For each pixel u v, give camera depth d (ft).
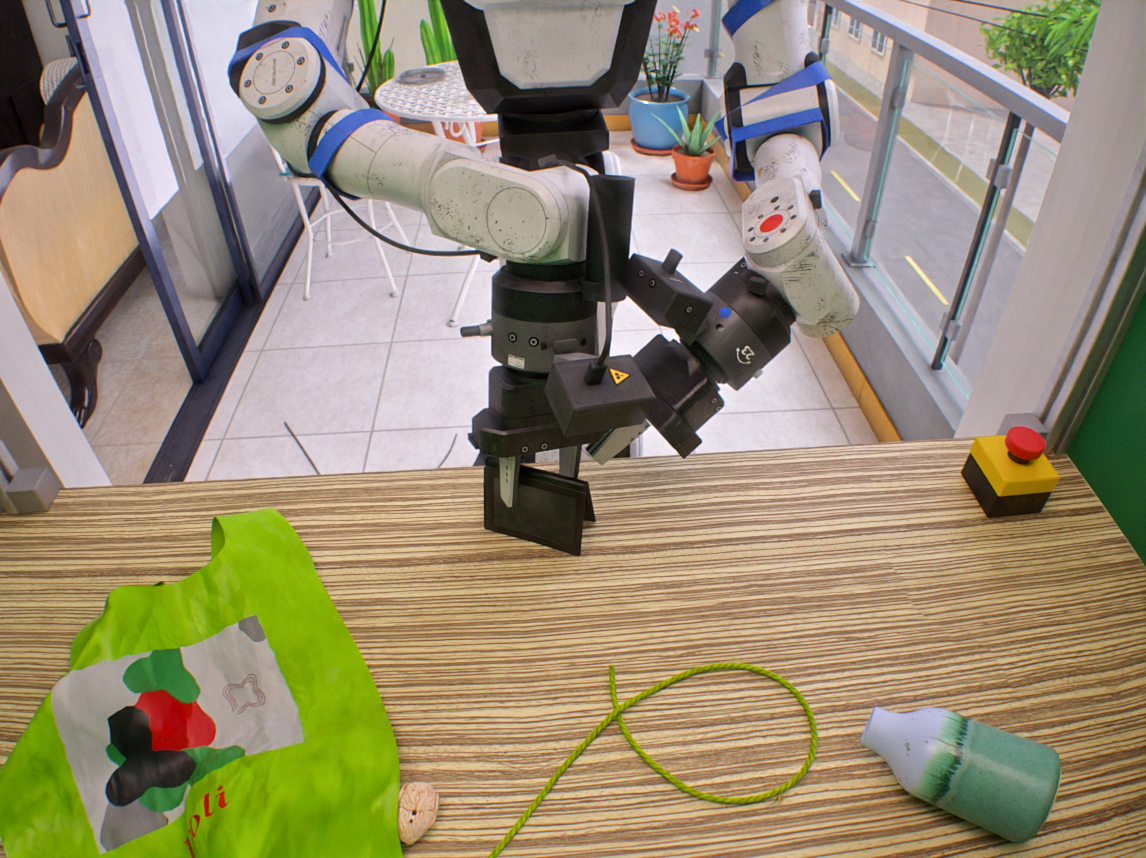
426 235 9.347
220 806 1.541
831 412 6.543
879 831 1.605
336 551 2.301
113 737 1.690
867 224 6.525
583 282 1.854
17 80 9.862
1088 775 1.649
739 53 2.554
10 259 5.347
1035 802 1.420
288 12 1.976
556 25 2.346
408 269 8.674
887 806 1.649
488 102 2.625
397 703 1.904
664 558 2.258
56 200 5.942
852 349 6.728
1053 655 1.928
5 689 1.897
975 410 3.502
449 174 1.738
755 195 2.216
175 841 1.598
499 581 2.205
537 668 1.981
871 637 2.016
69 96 5.887
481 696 1.919
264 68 1.888
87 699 1.670
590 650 2.020
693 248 8.928
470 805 1.696
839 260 6.880
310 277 8.619
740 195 10.026
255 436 6.458
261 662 1.934
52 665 1.967
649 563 2.245
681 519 2.376
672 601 2.137
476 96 2.630
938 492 2.432
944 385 5.397
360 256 8.973
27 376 2.746
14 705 1.860
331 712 1.854
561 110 2.716
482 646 2.036
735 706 1.877
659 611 2.112
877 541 2.280
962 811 1.515
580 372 1.738
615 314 7.815
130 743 1.711
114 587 2.190
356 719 1.809
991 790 1.469
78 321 6.451
